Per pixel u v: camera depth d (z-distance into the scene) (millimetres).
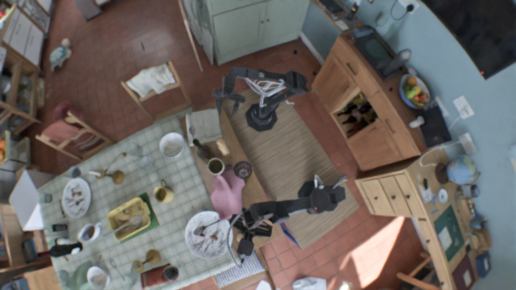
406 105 1078
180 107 1476
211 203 1014
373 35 1180
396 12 1015
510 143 627
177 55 2158
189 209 1003
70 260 898
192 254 940
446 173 1035
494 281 792
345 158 1857
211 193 1007
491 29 486
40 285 1180
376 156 1419
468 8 542
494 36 488
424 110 1074
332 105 1714
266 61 2138
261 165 1148
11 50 1490
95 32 2322
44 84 2092
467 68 751
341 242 1651
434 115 933
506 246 709
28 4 1814
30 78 1915
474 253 907
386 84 1114
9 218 1393
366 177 1606
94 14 2375
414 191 1055
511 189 662
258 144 1181
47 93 2052
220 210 979
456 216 985
